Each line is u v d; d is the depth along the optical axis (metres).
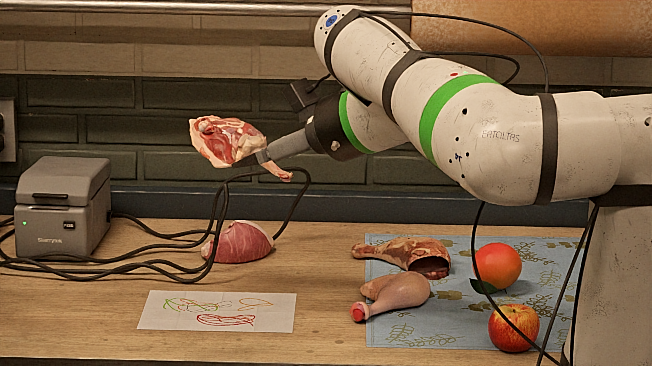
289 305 2.562
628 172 1.862
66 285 2.634
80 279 2.650
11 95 2.965
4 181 3.018
